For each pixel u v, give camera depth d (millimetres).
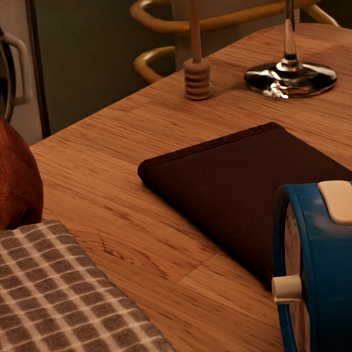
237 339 451
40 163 620
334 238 369
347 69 727
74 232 544
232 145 590
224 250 519
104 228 546
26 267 404
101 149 632
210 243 526
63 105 2193
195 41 677
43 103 2159
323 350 367
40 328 355
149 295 486
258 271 485
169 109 681
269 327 457
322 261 365
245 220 514
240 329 457
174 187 556
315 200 383
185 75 687
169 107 684
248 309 471
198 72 683
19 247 420
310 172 555
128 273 505
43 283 390
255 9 1134
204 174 560
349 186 391
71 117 2237
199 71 682
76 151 632
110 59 2284
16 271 402
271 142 591
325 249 367
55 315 364
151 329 350
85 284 386
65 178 600
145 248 525
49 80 2136
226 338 452
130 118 672
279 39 790
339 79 711
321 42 779
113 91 2324
